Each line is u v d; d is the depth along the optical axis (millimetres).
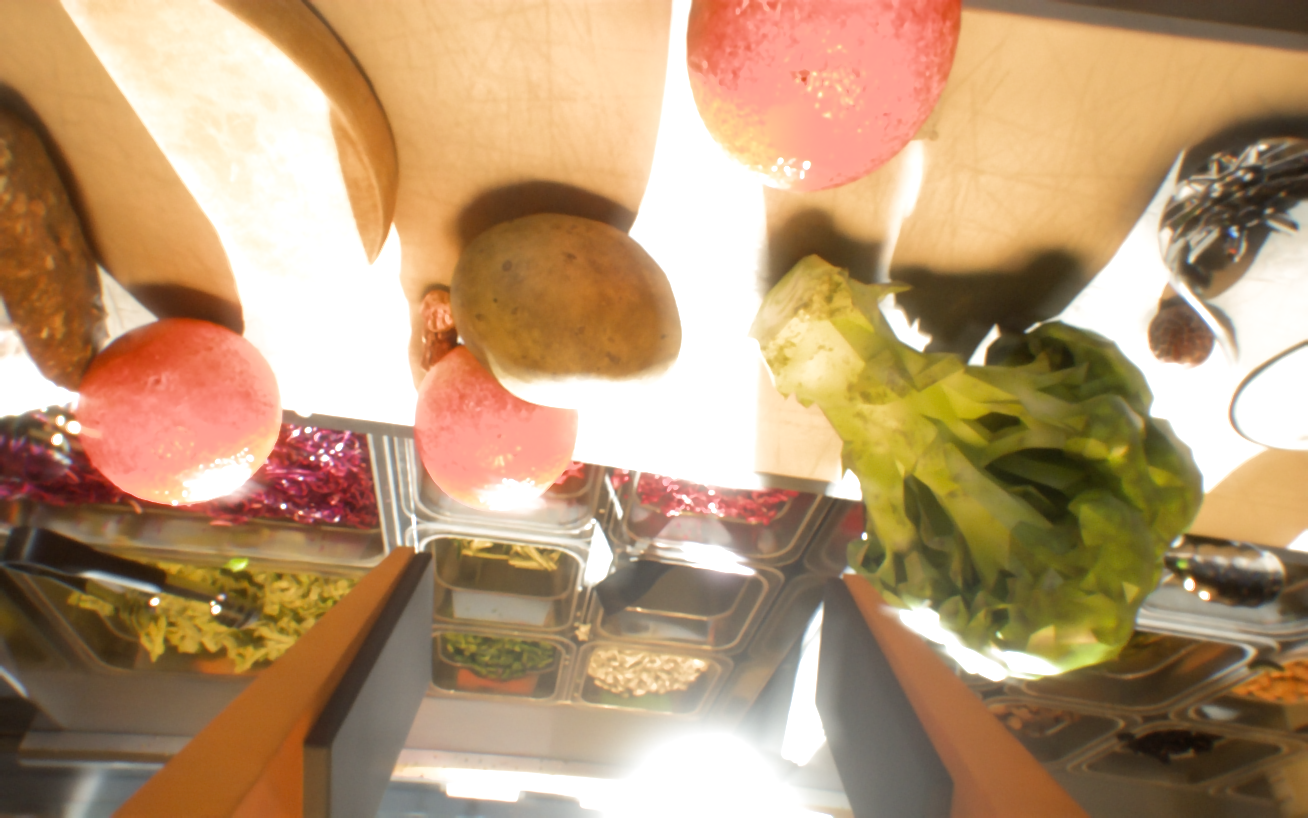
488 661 932
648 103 303
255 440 378
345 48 294
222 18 258
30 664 806
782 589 718
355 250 325
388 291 379
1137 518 289
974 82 293
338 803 66
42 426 638
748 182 326
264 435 383
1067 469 317
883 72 214
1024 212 333
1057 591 286
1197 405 415
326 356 415
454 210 343
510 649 923
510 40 288
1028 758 64
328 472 668
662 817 1022
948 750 65
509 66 295
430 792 977
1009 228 339
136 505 687
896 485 337
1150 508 292
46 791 978
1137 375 311
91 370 360
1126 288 361
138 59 269
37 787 967
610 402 328
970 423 329
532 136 315
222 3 256
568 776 920
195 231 359
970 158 316
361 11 284
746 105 225
